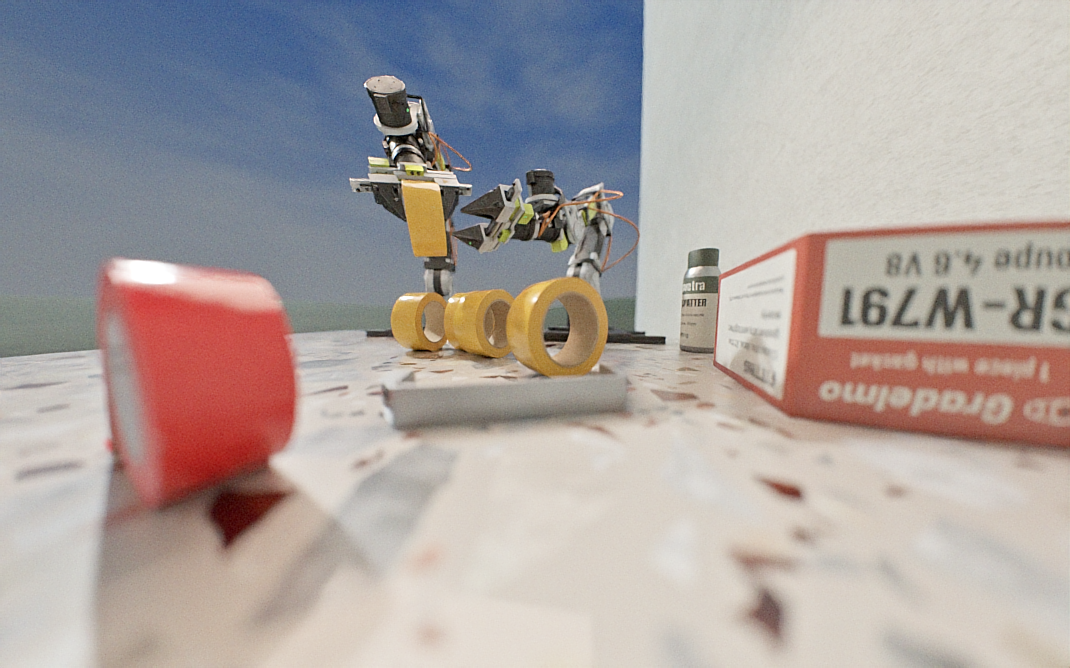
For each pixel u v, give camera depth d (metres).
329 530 0.077
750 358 0.228
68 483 0.089
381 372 0.288
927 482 0.098
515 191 0.379
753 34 0.805
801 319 0.159
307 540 0.073
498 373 0.289
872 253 0.143
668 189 1.576
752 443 0.133
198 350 0.073
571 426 0.154
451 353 0.429
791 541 0.074
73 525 0.071
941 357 0.134
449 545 0.073
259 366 0.085
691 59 1.252
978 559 0.064
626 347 0.528
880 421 0.147
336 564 0.066
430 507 0.088
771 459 0.118
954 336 0.131
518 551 0.072
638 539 0.076
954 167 0.363
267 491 0.093
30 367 0.277
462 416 0.155
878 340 0.145
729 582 0.062
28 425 0.133
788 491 0.096
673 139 1.496
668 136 1.574
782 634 0.051
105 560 0.062
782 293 0.180
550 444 0.132
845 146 0.532
